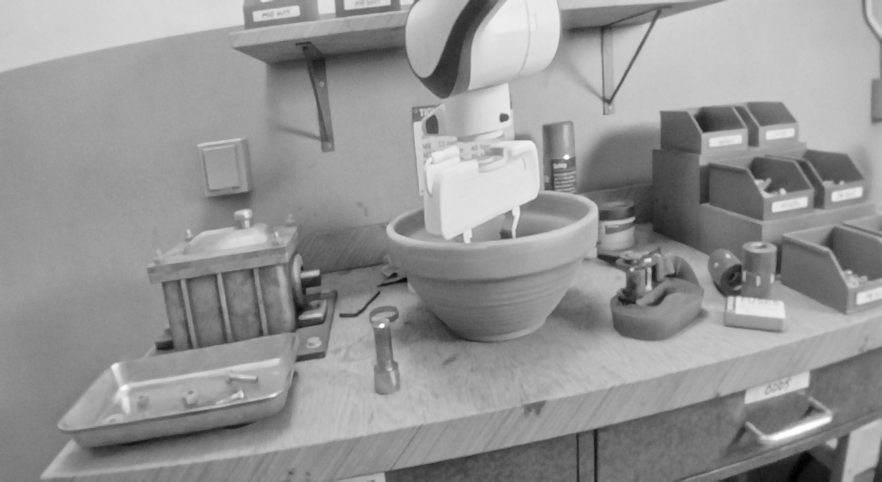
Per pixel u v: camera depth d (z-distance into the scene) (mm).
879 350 581
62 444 996
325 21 685
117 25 875
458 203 613
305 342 657
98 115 898
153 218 944
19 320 940
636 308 593
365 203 991
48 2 850
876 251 581
